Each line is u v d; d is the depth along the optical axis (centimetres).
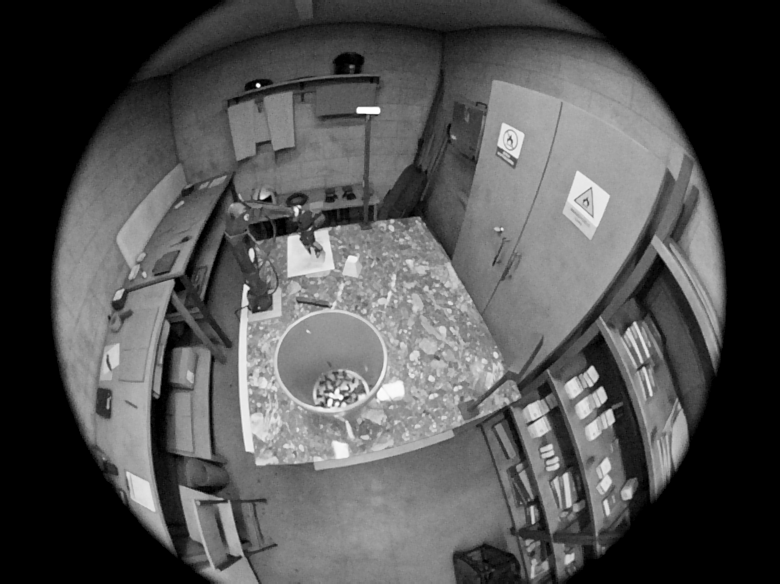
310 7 55.6
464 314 100.0
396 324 95.4
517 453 122.7
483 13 61.0
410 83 183.9
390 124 218.3
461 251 148.5
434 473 131.2
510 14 48.6
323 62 147.7
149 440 50.0
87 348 48.1
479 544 89.7
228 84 129.5
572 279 70.5
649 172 28.3
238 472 115.1
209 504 53.2
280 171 226.9
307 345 67.5
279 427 66.8
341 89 155.6
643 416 34.6
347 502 115.0
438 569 77.3
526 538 74.1
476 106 127.0
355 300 101.5
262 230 273.4
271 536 86.1
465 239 141.3
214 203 159.0
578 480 68.7
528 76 87.8
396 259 118.2
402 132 228.0
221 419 138.5
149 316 86.3
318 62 146.3
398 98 196.1
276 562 69.7
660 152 33.2
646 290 60.5
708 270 22.4
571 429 68.2
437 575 73.0
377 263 115.7
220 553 34.8
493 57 104.1
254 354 82.4
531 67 80.7
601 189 49.0
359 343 69.5
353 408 48.7
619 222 45.8
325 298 101.2
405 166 261.2
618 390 75.4
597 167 47.5
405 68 169.1
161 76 66.8
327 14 84.4
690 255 32.9
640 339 44.7
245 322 91.1
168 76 77.8
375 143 232.2
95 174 43.5
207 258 180.5
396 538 98.0
